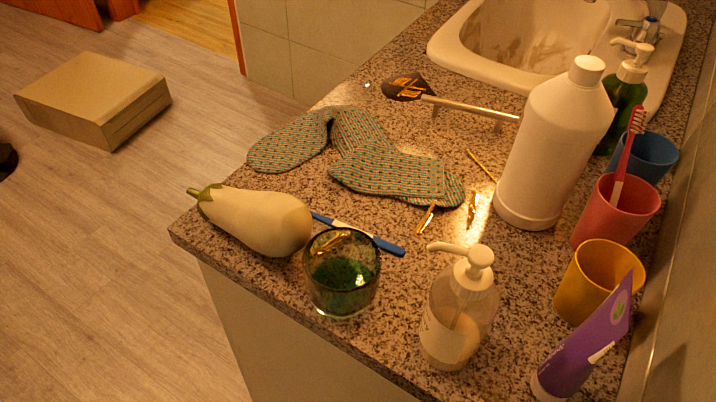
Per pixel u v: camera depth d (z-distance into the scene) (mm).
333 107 734
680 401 329
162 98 2078
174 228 586
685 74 850
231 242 573
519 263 560
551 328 504
